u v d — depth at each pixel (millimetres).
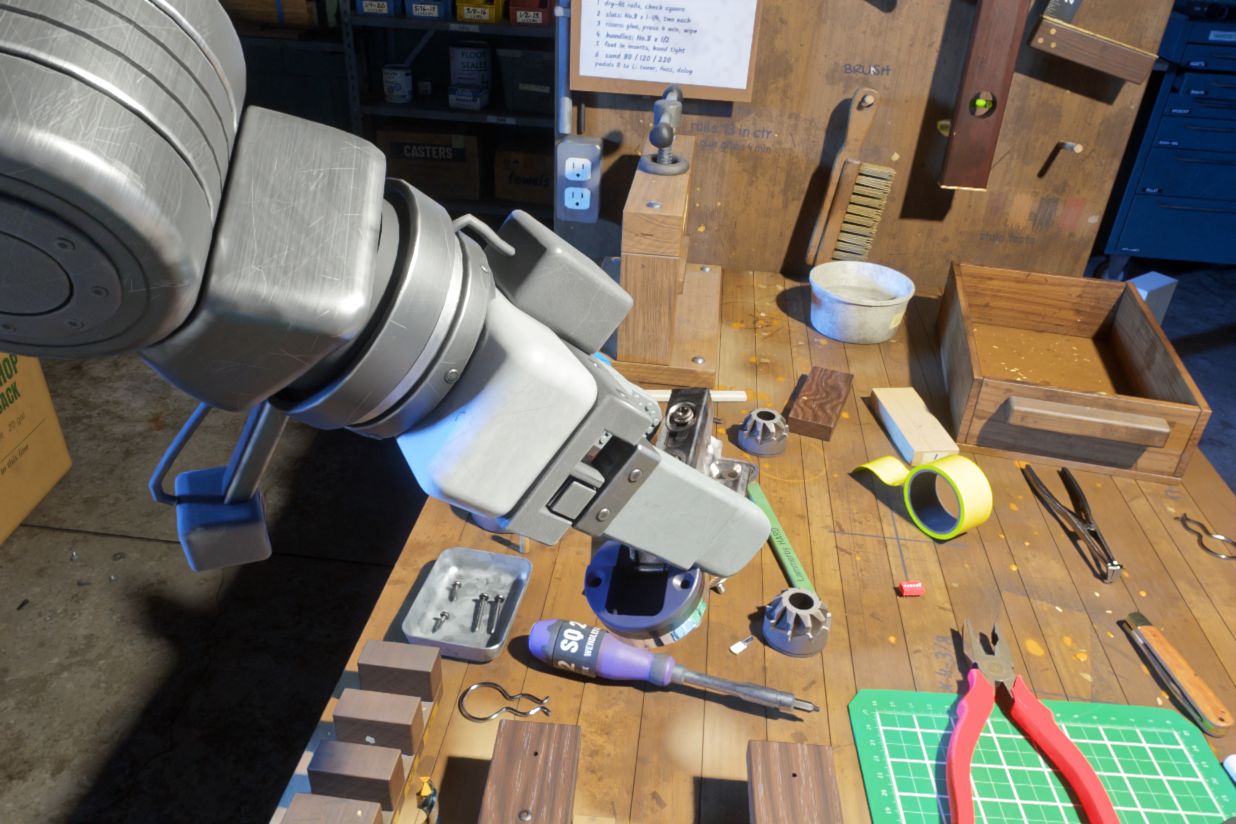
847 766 596
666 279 945
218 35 203
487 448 234
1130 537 813
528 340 232
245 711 1689
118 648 1806
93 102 166
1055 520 830
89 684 1727
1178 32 3034
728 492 298
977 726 604
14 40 162
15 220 165
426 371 235
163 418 2513
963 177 1125
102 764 1582
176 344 208
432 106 3551
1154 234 3370
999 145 1173
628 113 1207
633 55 1131
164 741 1627
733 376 1033
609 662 631
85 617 1872
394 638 674
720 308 1186
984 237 1236
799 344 1108
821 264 1164
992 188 1202
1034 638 702
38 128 157
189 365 215
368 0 3336
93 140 163
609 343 1037
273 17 3727
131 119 172
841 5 1110
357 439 2465
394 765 531
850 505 836
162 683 1736
